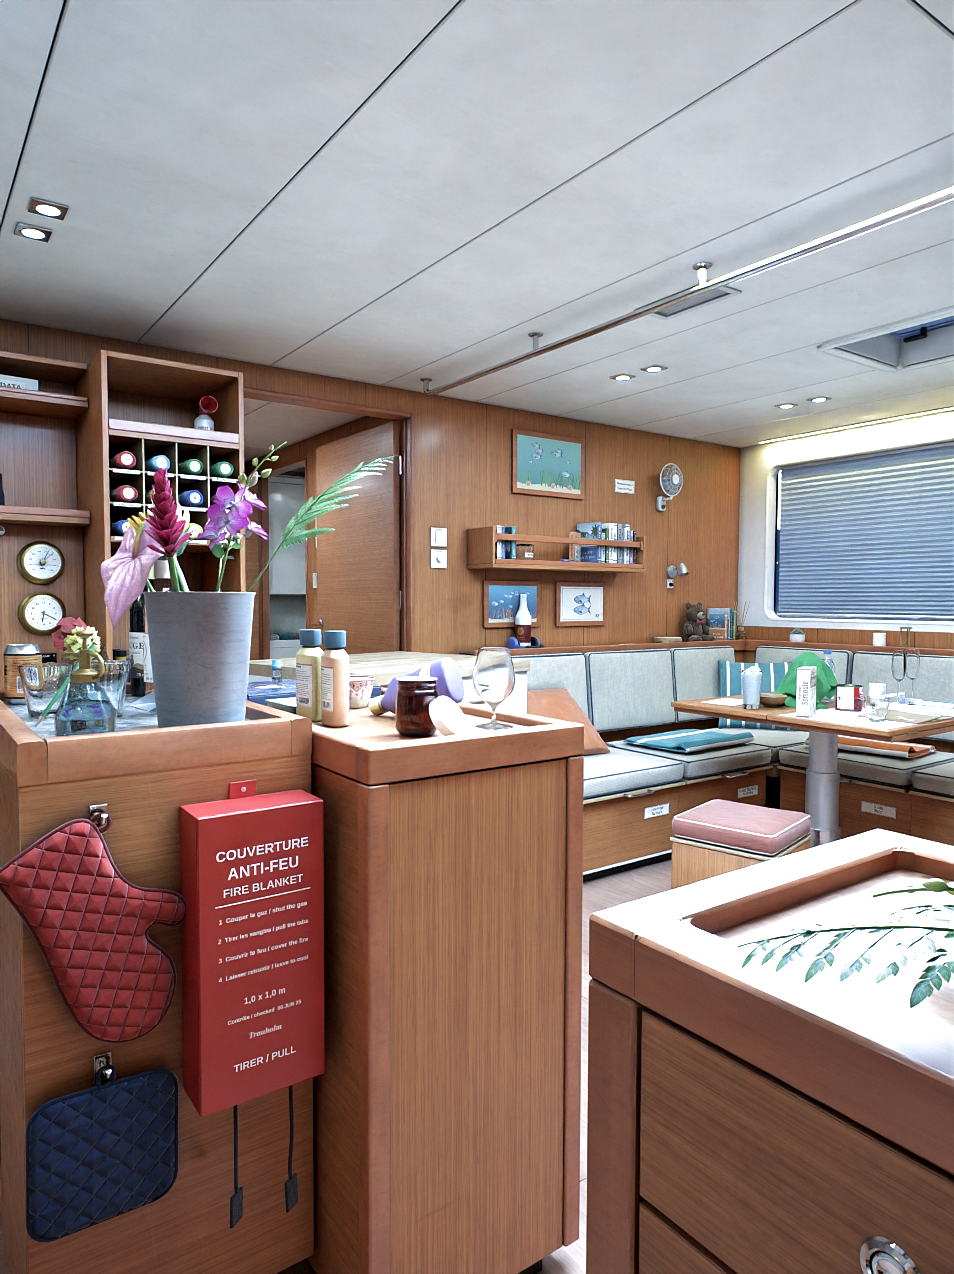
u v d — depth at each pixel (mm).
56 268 2322
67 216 2006
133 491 2570
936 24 1333
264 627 5527
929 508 4162
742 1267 446
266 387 3277
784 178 1814
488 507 3934
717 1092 456
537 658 3809
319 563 4391
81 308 2640
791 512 4798
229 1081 1125
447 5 1290
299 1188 1286
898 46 1384
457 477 3824
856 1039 387
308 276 2370
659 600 4654
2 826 1209
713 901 557
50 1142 1051
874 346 3152
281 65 1436
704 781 3639
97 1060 1102
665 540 4662
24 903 1019
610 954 519
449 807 1210
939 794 3267
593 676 4000
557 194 1887
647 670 4217
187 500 2665
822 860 646
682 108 1557
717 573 4939
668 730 4451
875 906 595
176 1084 1143
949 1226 356
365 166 1768
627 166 1765
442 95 1519
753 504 4952
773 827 2566
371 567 3914
